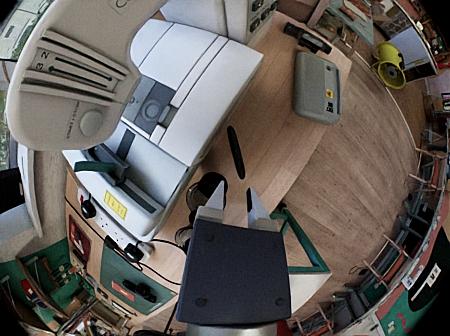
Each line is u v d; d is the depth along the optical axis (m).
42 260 0.206
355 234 0.990
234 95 0.187
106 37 0.051
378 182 0.906
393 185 0.869
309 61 0.211
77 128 0.075
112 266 0.377
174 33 0.182
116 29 0.053
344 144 0.930
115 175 0.199
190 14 0.145
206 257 0.092
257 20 0.142
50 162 0.274
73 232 0.380
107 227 0.307
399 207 0.863
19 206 0.169
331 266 1.057
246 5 0.101
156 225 0.230
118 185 0.201
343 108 0.895
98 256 0.386
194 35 0.180
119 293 0.414
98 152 0.199
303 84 0.220
